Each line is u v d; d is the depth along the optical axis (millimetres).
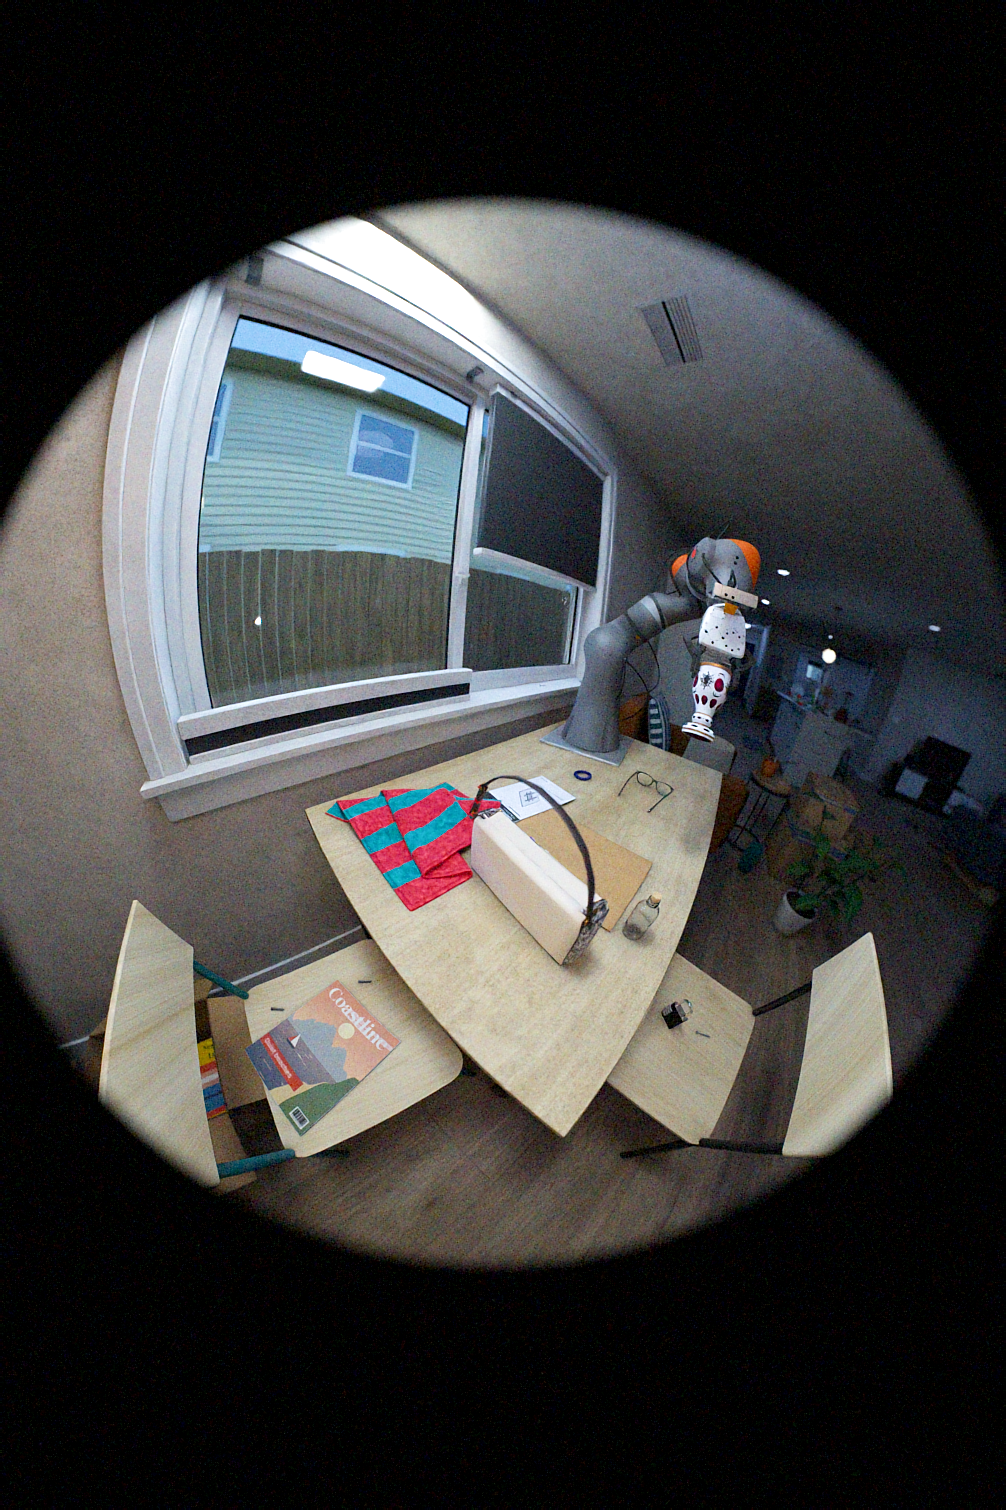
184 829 407
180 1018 146
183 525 301
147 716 310
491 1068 190
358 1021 373
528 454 756
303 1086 219
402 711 799
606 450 1005
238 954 537
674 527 2068
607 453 1019
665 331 310
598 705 981
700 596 628
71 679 178
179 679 395
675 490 1416
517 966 325
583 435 840
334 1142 148
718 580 411
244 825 526
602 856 539
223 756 467
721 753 1358
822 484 632
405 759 849
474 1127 350
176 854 394
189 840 419
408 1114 363
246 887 548
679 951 895
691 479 1206
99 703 230
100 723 237
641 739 1831
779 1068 316
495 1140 317
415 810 594
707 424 686
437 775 801
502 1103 421
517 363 509
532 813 663
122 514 161
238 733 486
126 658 251
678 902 417
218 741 454
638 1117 336
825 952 639
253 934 575
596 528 1204
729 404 513
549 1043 219
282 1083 209
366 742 718
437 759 943
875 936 566
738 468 895
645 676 2381
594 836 597
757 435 598
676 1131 165
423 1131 324
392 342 330
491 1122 366
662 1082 260
